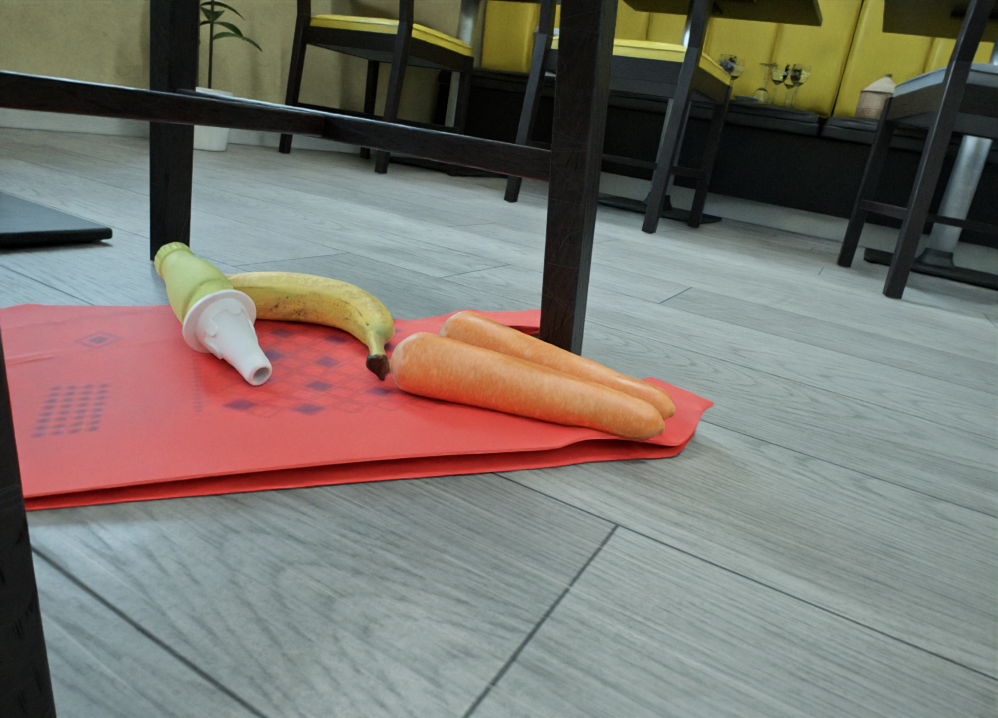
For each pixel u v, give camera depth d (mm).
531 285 870
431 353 412
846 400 615
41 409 350
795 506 396
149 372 407
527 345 463
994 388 752
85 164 1289
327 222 1082
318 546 289
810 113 2490
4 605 150
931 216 1469
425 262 901
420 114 3241
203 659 221
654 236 1658
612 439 440
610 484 386
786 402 581
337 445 349
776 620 290
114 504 293
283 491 325
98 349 424
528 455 396
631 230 1702
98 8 1839
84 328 450
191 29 615
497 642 251
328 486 336
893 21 2098
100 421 344
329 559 282
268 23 2340
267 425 362
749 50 2834
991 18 1835
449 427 390
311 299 494
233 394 396
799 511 391
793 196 2592
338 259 834
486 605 270
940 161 1246
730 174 2687
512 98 3071
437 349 414
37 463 300
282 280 494
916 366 792
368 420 384
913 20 2043
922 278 1790
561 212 475
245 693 211
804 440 501
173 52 606
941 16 1943
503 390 409
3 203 755
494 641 252
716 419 514
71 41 1804
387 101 2045
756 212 2720
